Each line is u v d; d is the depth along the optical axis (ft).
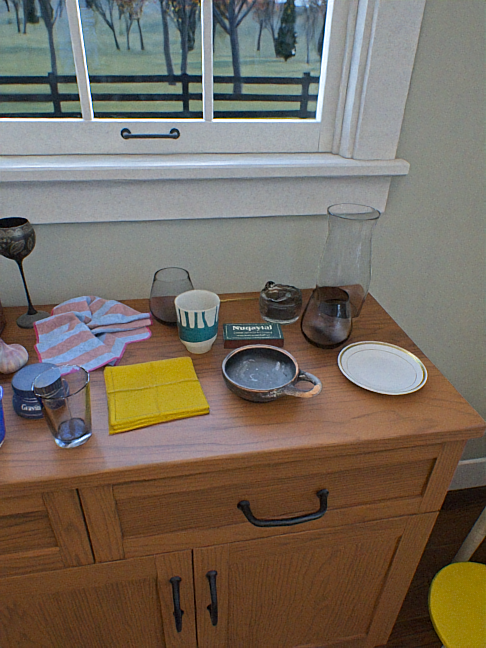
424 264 3.670
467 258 3.715
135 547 2.350
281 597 2.937
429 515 2.695
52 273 3.150
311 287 3.590
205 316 2.547
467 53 2.887
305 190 3.108
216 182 2.971
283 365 2.523
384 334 2.971
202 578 2.610
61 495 2.054
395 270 3.649
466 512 5.096
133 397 2.348
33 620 2.571
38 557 2.252
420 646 3.935
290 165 2.915
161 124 2.957
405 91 2.883
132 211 2.971
